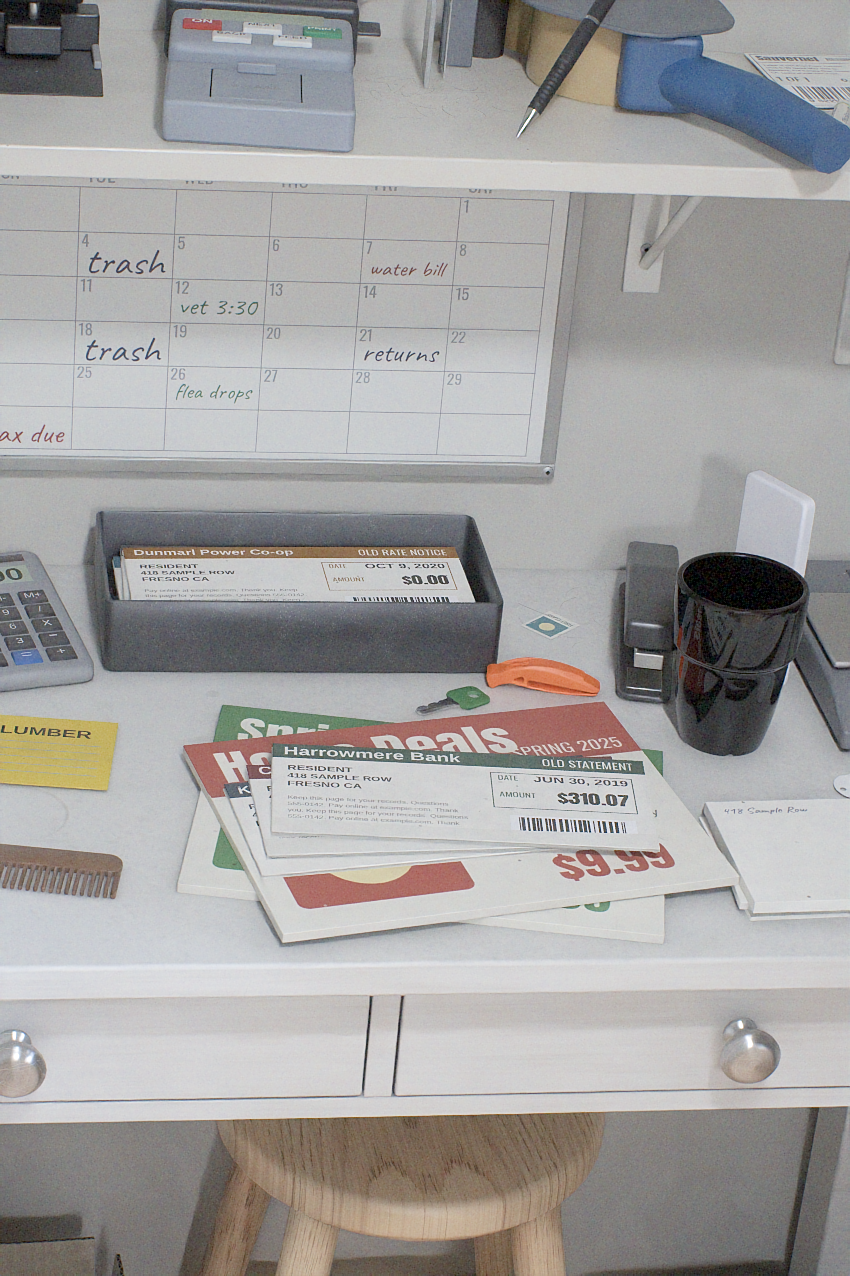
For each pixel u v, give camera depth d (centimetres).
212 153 163.5
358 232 189.1
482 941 163.3
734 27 187.0
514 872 167.2
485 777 173.9
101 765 175.6
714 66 171.6
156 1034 165.4
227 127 163.7
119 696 183.3
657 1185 230.4
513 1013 168.2
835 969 165.1
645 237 192.3
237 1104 168.7
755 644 177.8
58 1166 221.5
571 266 191.9
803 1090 174.0
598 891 166.2
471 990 162.3
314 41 170.9
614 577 202.9
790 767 182.5
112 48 177.8
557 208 190.2
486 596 191.8
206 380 192.4
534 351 194.7
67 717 180.6
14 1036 163.7
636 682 188.8
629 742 180.9
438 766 174.6
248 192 186.8
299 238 188.7
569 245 191.2
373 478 198.3
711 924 166.6
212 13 173.9
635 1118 227.0
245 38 169.4
